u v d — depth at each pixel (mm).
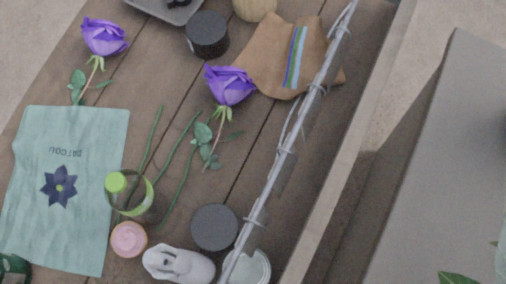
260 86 845
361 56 868
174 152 824
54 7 1893
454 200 777
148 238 779
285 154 498
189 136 832
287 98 825
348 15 548
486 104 829
